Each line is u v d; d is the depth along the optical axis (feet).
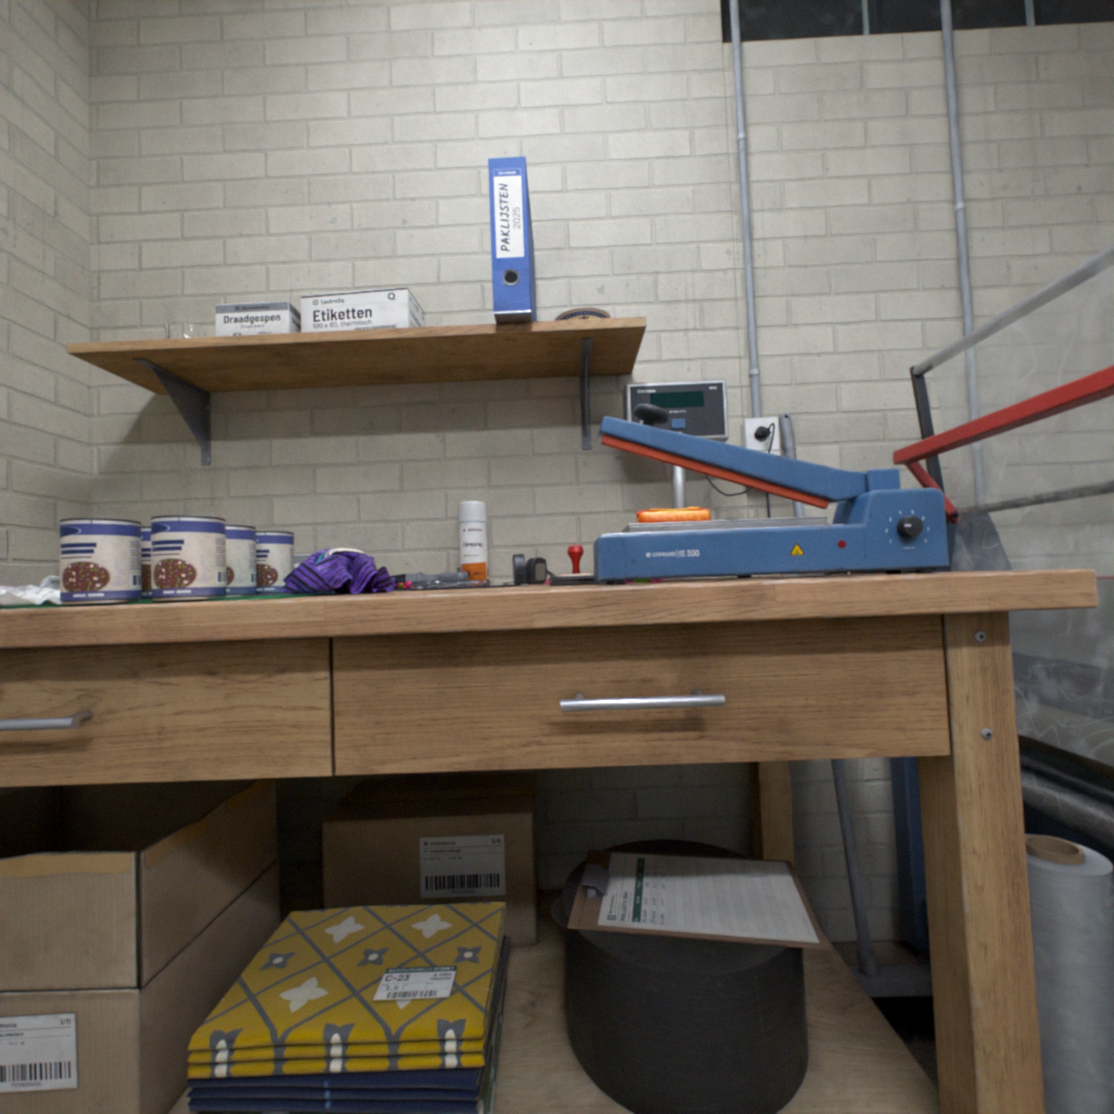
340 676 2.016
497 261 3.582
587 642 2.005
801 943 2.410
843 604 1.825
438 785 3.973
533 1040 2.716
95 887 2.287
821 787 4.362
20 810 3.163
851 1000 2.890
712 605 1.833
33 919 2.285
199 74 4.704
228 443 4.565
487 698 2.003
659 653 1.998
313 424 4.559
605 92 4.632
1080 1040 2.164
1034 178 4.535
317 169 4.650
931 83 4.584
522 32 4.667
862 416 4.479
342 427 4.554
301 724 2.011
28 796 3.213
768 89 4.608
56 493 4.269
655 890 2.857
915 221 4.538
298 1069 2.196
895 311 4.510
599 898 2.805
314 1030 2.229
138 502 4.558
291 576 2.584
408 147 4.643
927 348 4.492
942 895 2.057
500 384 4.544
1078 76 4.564
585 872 2.965
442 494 4.515
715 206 4.574
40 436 4.156
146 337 4.616
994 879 1.938
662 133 4.608
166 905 2.442
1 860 2.299
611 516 4.482
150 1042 2.318
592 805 4.389
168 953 2.438
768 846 4.031
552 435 4.519
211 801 3.387
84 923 2.281
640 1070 2.314
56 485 4.272
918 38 4.602
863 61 4.603
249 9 4.720
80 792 3.401
